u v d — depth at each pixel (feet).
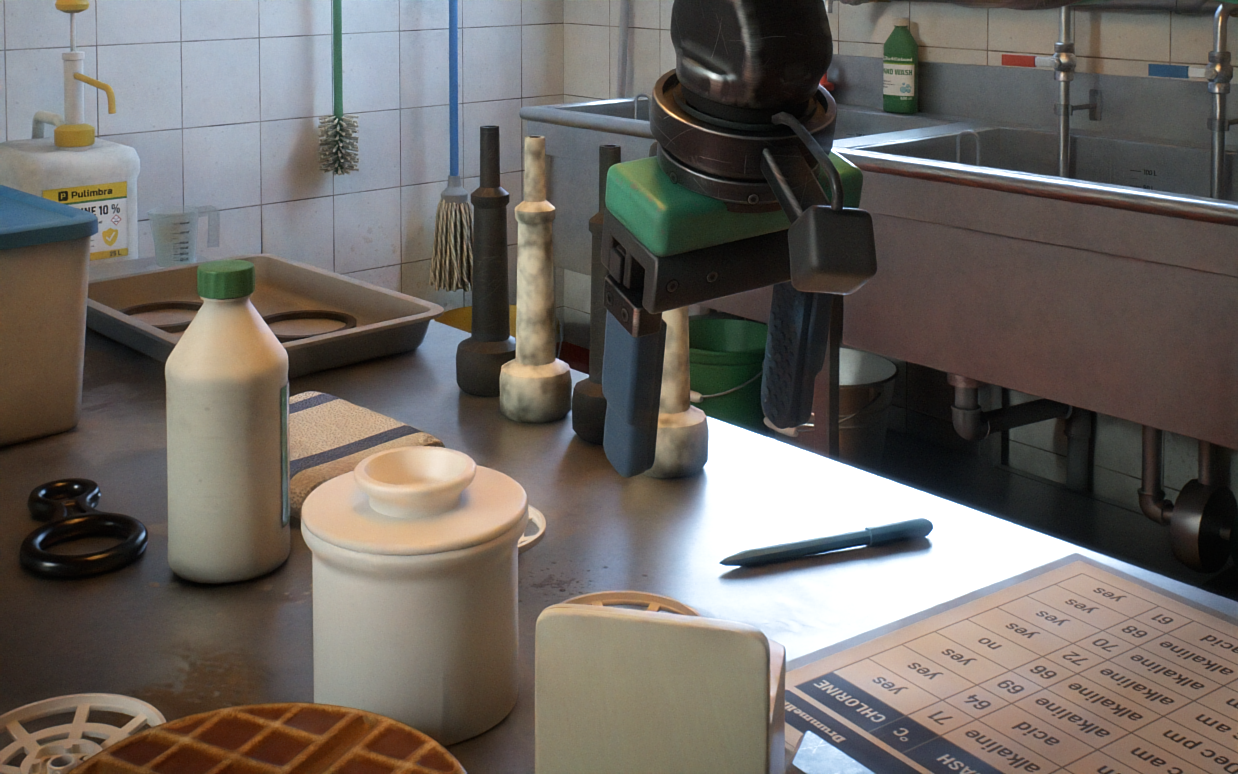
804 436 9.201
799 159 1.389
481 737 2.197
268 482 2.744
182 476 2.715
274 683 2.358
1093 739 2.154
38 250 3.472
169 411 2.743
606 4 12.932
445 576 2.154
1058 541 2.910
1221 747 2.132
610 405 1.560
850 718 2.214
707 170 1.430
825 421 8.602
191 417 2.699
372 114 12.098
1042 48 9.582
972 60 10.002
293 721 2.010
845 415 9.100
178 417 2.716
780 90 1.403
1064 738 2.157
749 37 1.380
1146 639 2.462
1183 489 7.815
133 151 9.657
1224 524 7.753
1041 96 9.524
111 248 9.535
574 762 1.678
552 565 2.803
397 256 12.306
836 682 2.321
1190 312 6.903
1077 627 2.506
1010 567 2.790
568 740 1.679
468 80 12.728
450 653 2.166
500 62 12.951
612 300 1.507
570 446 3.466
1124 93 9.073
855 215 1.295
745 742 1.627
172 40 10.928
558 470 3.308
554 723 1.682
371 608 2.155
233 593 2.685
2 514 3.059
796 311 1.598
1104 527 8.715
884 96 10.270
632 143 9.780
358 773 1.888
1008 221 7.550
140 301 4.752
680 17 1.458
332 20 11.819
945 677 2.336
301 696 2.317
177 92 10.967
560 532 2.960
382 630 2.152
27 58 10.228
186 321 4.582
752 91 1.395
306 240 11.730
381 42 12.132
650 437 1.547
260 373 2.721
